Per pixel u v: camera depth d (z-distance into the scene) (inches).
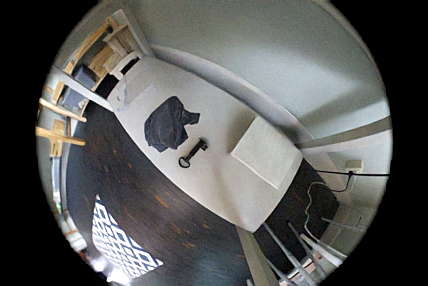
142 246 17.25
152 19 11.40
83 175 20.91
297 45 6.42
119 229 17.78
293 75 10.41
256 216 14.92
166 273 14.49
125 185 21.31
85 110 26.75
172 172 16.53
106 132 24.16
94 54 17.31
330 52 3.78
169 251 17.60
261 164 14.84
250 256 8.31
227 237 19.02
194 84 19.45
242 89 20.40
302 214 19.17
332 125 10.15
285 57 9.03
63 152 18.00
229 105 18.52
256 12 5.58
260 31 7.88
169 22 11.87
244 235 13.54
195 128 17.81
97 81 23.86
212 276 15.04
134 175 21.91
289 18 4.09
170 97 18.68
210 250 18.10
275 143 15.37
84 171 21.29
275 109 18.48
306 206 19.59
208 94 18.97
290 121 17.61
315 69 7.05
